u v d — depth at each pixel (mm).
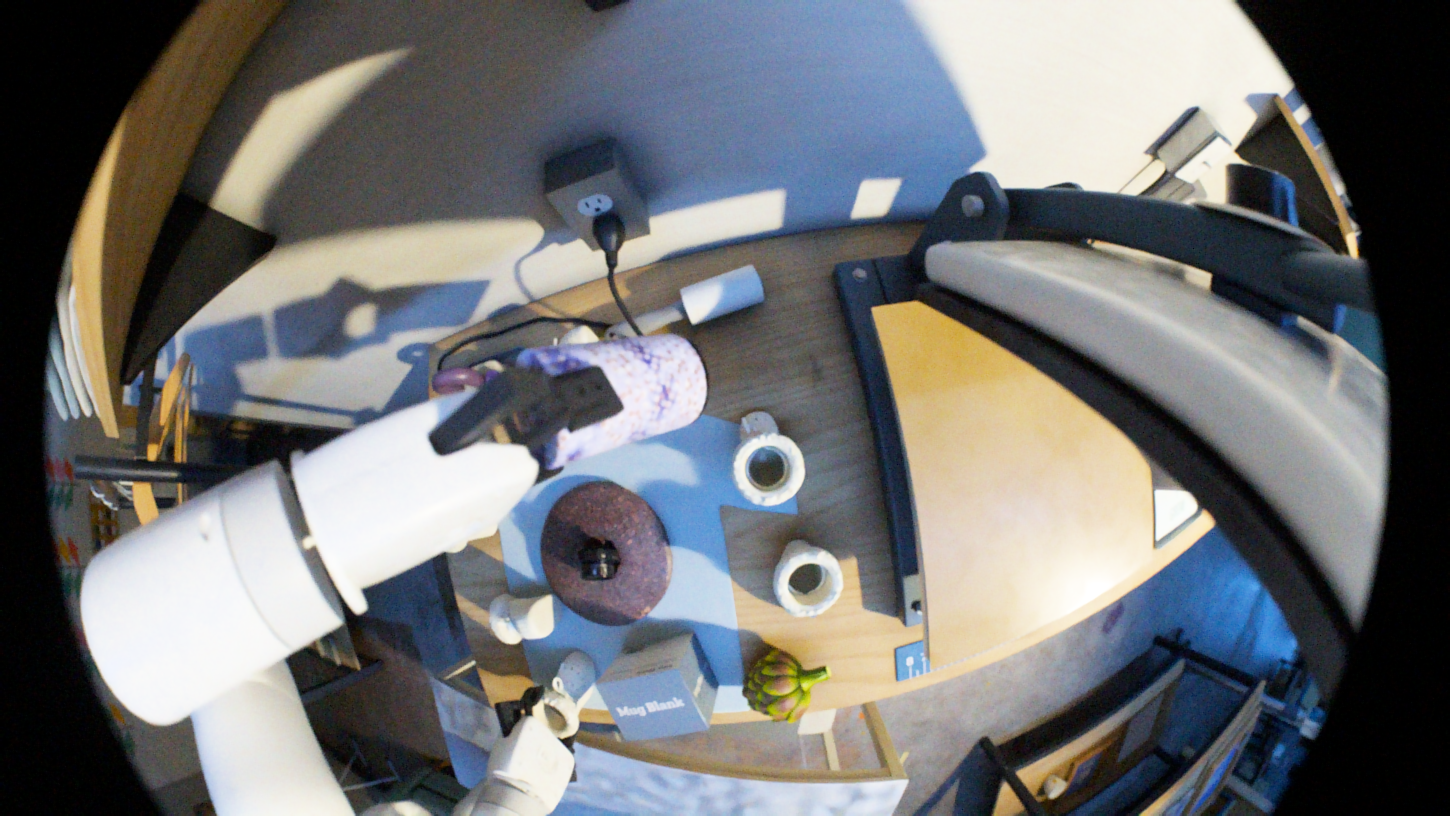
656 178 355
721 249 518
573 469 518
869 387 446
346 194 207
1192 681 745
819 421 483
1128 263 134
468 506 129
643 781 485
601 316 534
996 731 1044
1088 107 184
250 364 341
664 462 502
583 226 348
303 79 73
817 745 1160
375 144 177
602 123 262
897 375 341
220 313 201
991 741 1002
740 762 1192
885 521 461
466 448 133
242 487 63
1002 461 319
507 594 485
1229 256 54
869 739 1134
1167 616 905
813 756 1157
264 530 64
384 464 103
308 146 130
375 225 268
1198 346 51
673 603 486
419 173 236
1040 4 91
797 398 489
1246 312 51
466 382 463
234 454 1643
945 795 1036
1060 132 243
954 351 335
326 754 1436
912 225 484
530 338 548
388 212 261
